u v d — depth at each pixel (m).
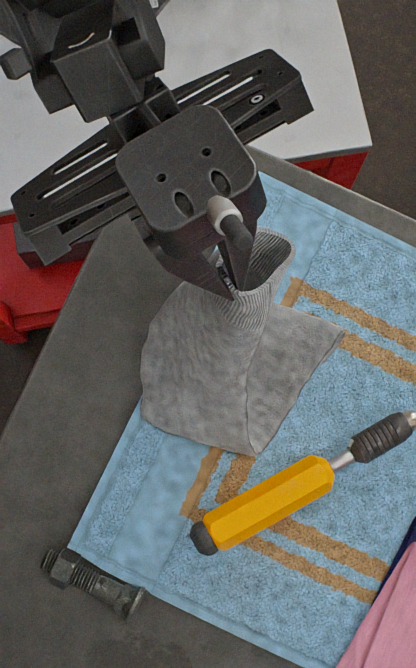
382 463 0.667
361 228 0.691
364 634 0.641
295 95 0.468
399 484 0.665
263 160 0.703
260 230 0.575
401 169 1.635
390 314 0.682
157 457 0.668
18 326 1.458
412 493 0.664
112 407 0.677
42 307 1.448
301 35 0.899
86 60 0.407
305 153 0.882
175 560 0.658
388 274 0.686
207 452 0.668
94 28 0.415
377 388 0.675
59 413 0.676
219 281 0.523
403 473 0.666
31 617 0.656
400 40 1.670
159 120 0.400
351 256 0.688
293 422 0.671
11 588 0.659
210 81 0.489
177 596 0.654
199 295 0.589
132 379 0.680
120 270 0.691
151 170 0.385
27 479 0.670
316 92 0.891
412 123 1.647
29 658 0.652
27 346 1.591
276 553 0.658
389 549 0.659
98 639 0.654
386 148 1.640
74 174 0.476
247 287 0.613
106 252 0.693
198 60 0.895
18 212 0.470
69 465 0.671
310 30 0.900
